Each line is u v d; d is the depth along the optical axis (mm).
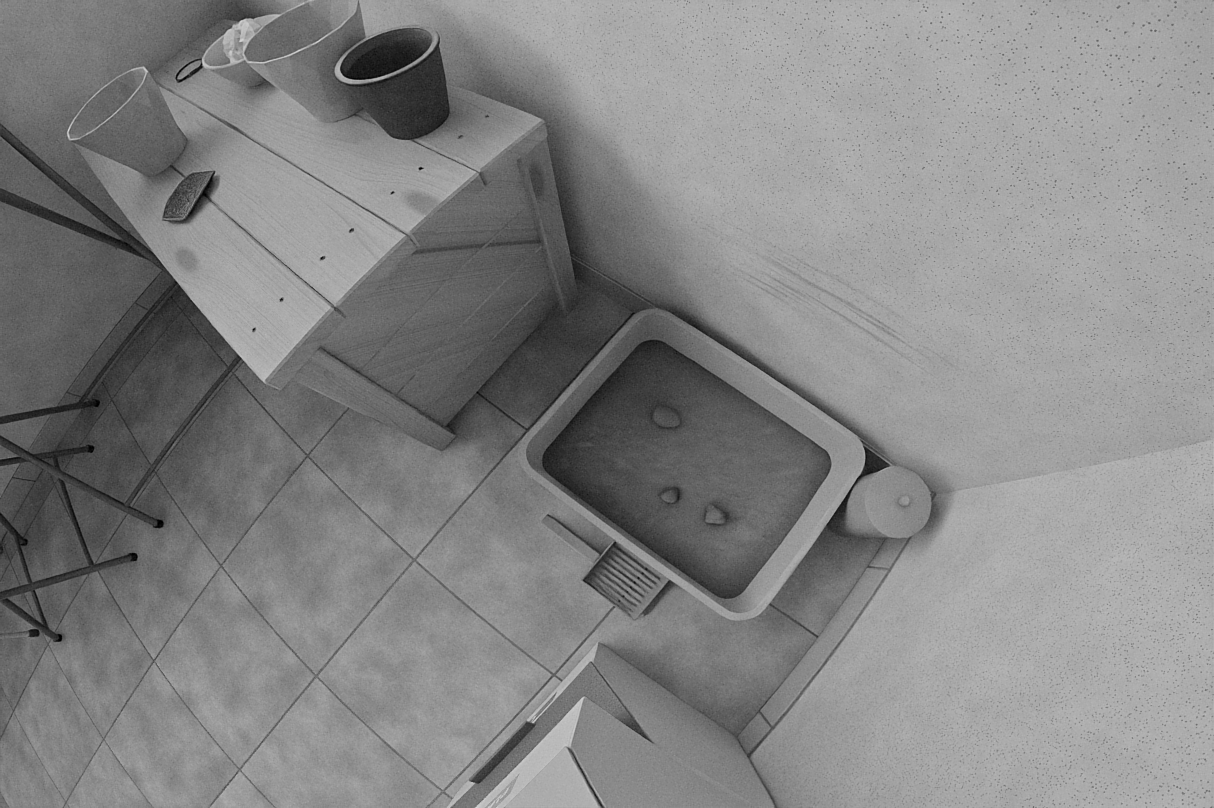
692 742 535
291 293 431
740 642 738
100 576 824
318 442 883
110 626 788
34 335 755
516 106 566
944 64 229
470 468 850
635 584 777
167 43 641
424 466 856
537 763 388
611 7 346
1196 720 161
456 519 825
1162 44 129
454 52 526
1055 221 260
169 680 752
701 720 661
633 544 677
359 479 856
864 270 447
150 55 631
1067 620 319
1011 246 304
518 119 479
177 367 962
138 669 759
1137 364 285
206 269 454
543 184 571
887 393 597
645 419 811
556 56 442
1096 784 193
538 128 479
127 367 978
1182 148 159
